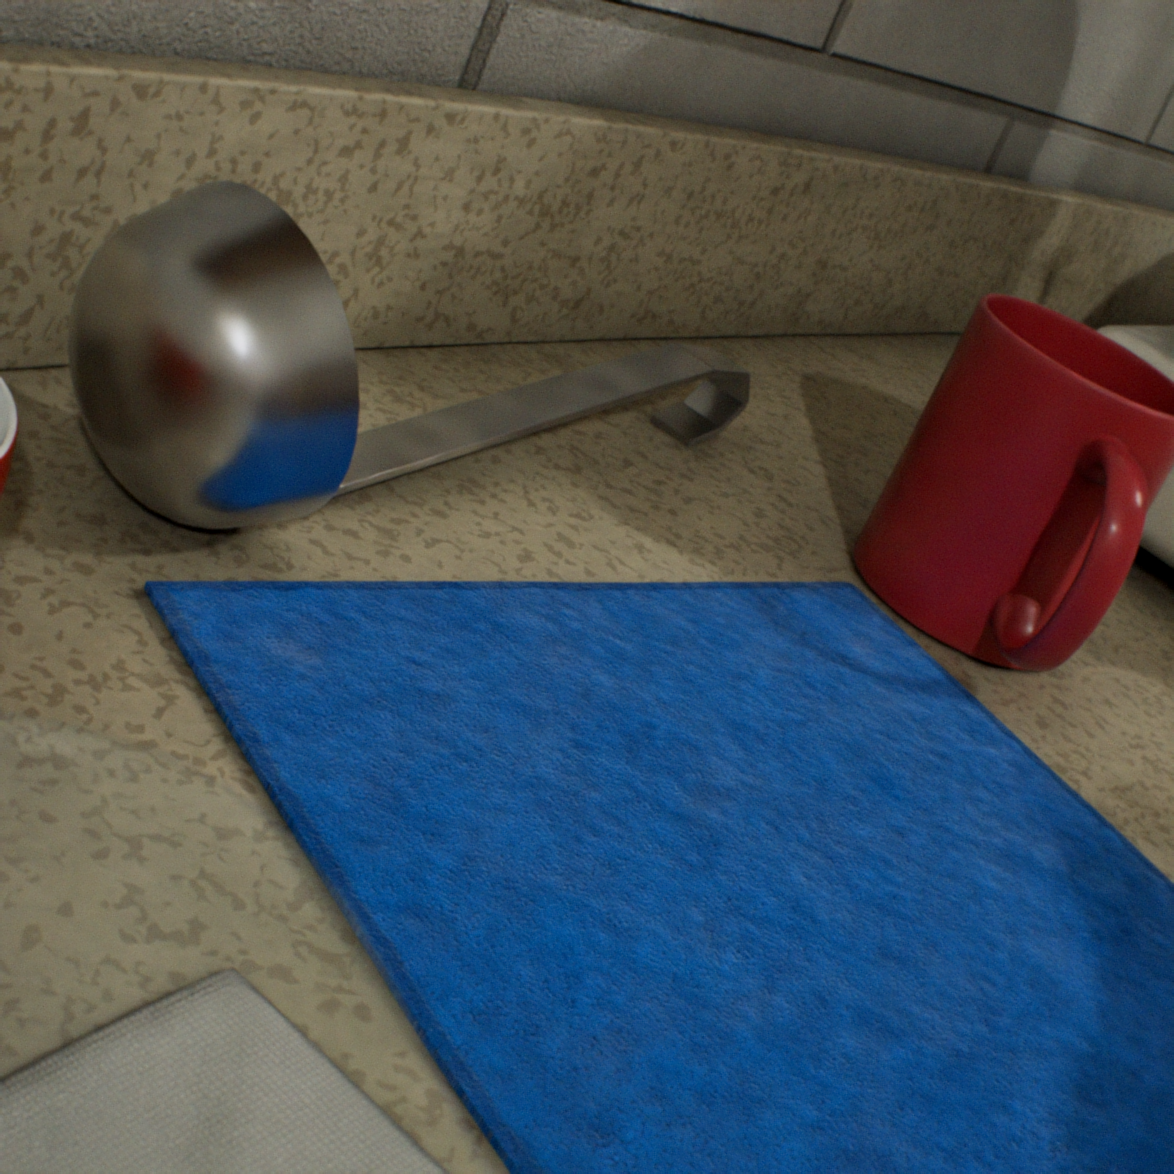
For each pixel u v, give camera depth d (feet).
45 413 1.386
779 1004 1.072
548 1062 0.944
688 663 1.428
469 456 1.642
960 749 1.488
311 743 1.119
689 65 1.996
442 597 1.360
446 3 1.640
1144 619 2.008
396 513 1.478
